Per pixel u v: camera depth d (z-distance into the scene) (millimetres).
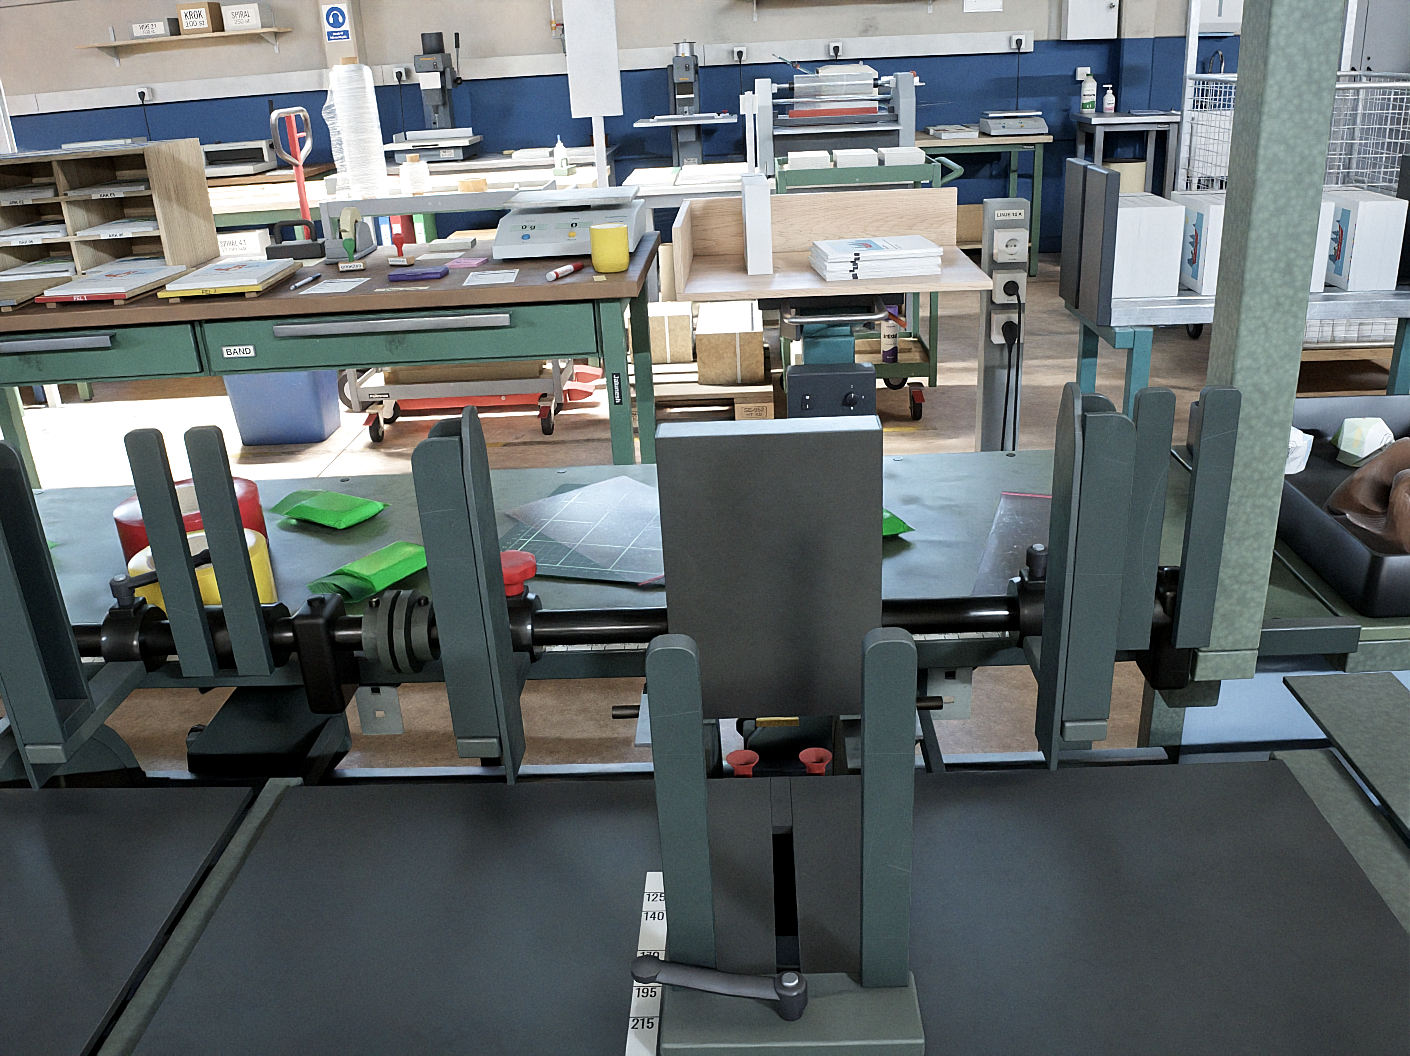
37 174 2914
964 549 1033
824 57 6960
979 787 706
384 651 811
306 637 818
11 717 721
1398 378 2807
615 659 870
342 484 1278
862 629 758
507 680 718
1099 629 673
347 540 1126
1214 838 647
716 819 690
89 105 7177
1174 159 6536
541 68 7032
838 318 2347
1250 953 564
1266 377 738
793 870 804
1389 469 973
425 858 669
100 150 2637
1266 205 696
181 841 692
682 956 538
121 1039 557
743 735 1320
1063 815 675
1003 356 2921
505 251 2584
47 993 576
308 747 1326
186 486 1117
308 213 4573
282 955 598
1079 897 610
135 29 6834
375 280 2488
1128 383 2461
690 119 6546
